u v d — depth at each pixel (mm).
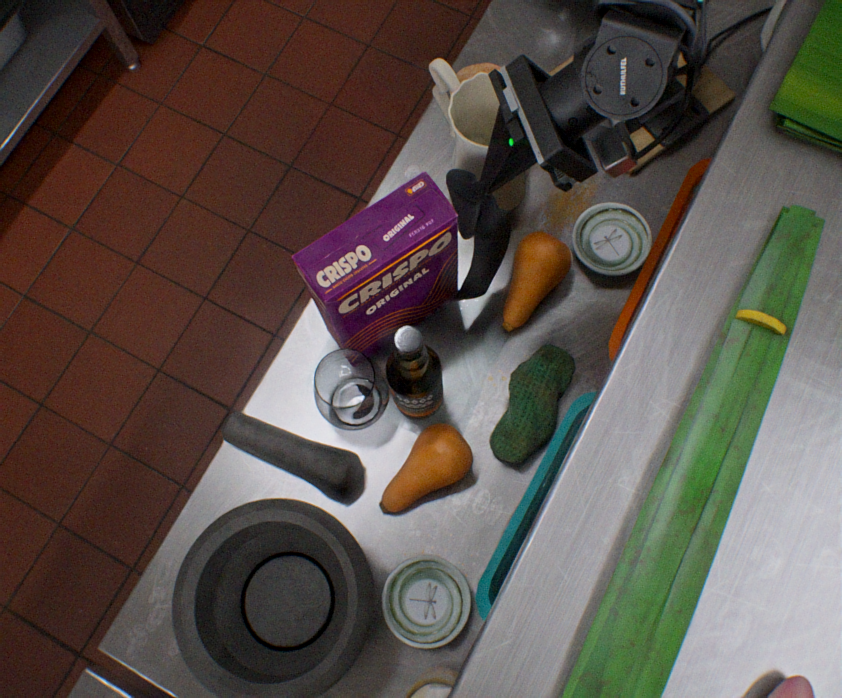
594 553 447
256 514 804
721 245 498
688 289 490
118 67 2142
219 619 838
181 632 775
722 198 507
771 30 991
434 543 911
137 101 2109
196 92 2108
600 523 452
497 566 853
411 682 869
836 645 428
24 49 1905
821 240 496
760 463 457
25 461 1837
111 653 892
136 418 1855
